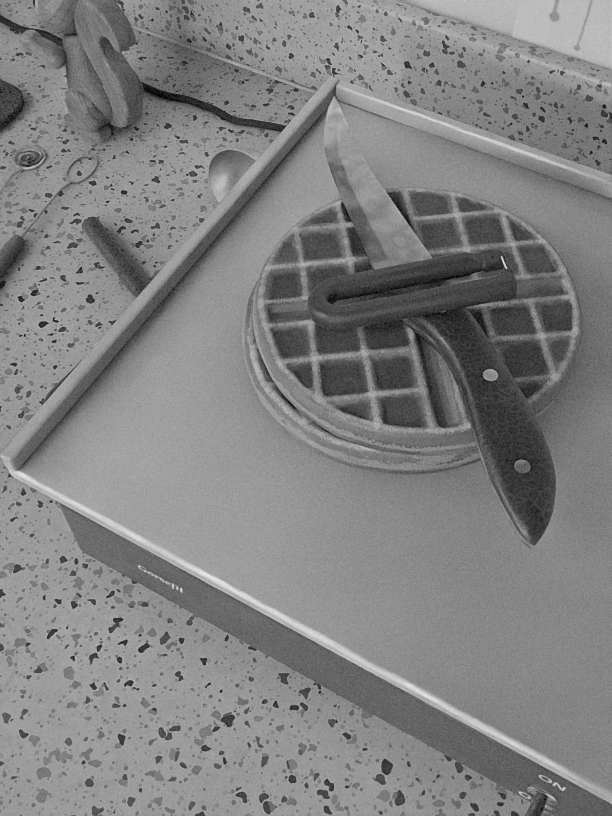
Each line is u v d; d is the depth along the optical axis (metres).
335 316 0.472
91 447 0.498
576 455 0.494
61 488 0.484
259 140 0.812
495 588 0.453
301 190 0.605
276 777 0.521
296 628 0.445
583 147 0.748
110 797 0.515
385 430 0.459
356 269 0.518
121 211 0.765
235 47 0.857
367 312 0.471
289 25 0.806
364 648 0.437
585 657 0.434
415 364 0.481
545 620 0.444
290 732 0.534
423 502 0.479
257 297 0.507
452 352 0.466
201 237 0.565
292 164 0.619
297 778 0.520
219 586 0.457
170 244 0.745
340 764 0.524
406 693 0.467
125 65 0.749
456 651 0.436
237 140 0.813
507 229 0.533
